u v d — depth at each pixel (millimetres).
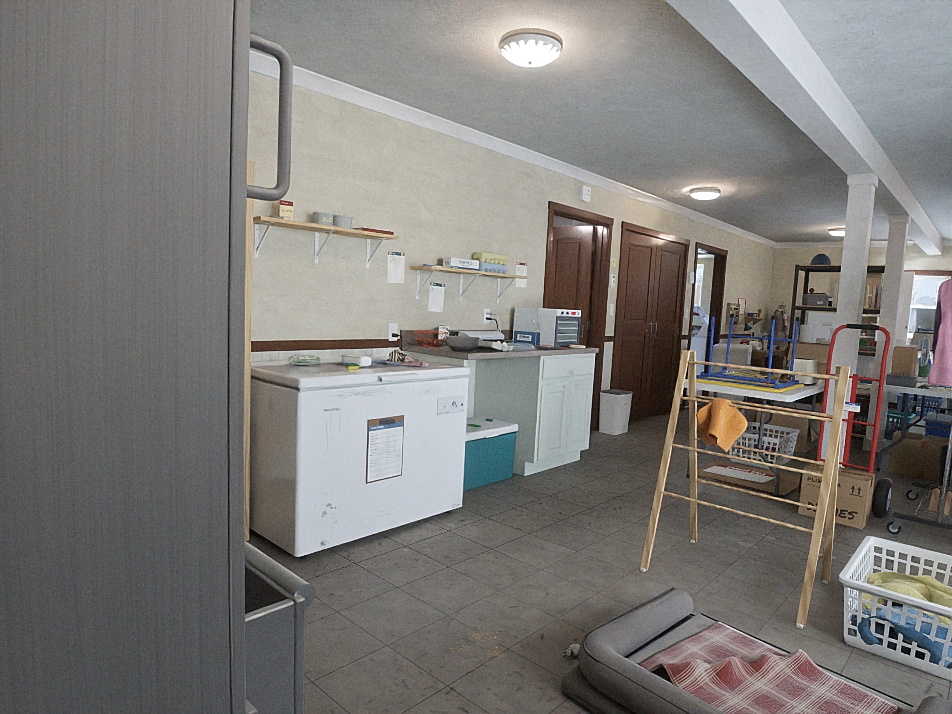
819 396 6601
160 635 400
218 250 406
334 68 3153
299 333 3398
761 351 7975
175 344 391
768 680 1801
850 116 3229
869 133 3649
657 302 6700
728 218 7400
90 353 354
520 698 1830
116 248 359
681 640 2011
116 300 362
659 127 3886
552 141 4374
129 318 369
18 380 328
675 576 2741
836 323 4108
